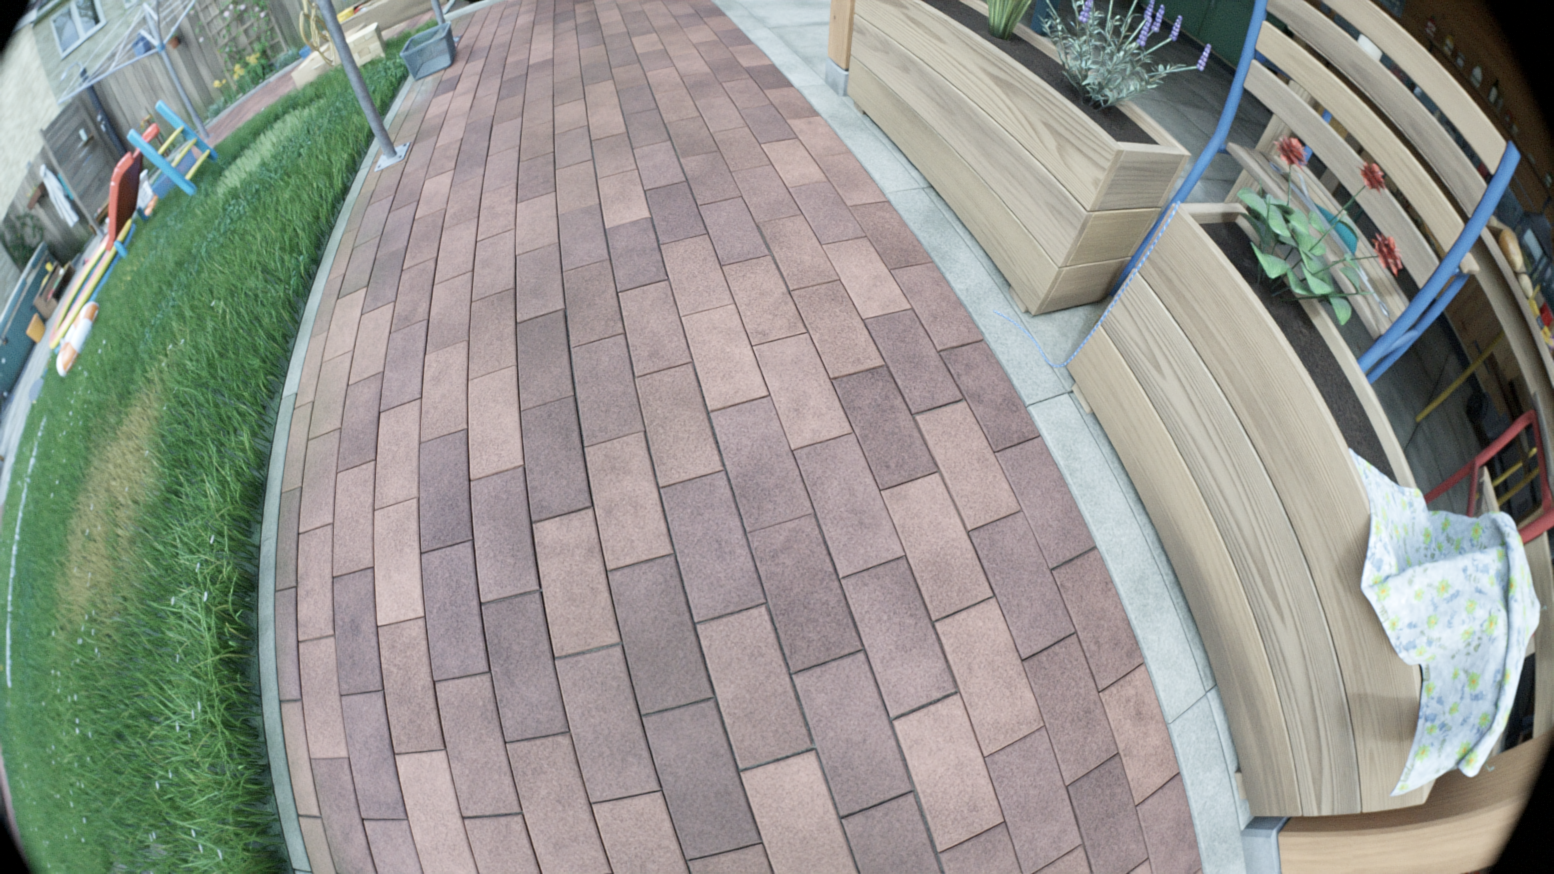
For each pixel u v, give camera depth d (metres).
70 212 1.724
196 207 1.386
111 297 1.236
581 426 0.858
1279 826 0.390
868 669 0.665
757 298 0.969
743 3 1.864
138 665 0.549
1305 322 0.459
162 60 1.699
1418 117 0.166
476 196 1.178
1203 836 0.476
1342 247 0.483
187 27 1.671
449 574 0.725
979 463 0.805
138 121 1.950
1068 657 0.654
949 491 0.794
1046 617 0.686
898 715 0.643
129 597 0.593
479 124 1.390
